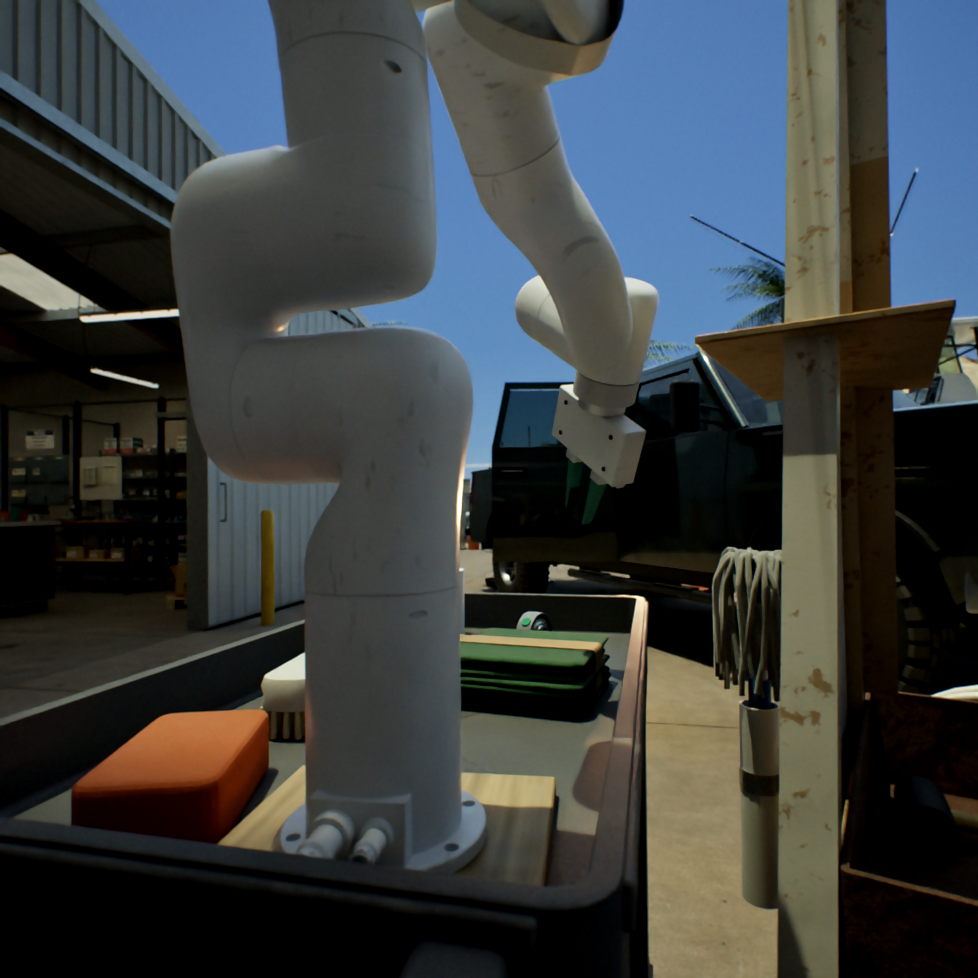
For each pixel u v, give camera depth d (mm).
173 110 5210
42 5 4031
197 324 380
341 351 368
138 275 7956
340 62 336
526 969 244
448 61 489
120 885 287
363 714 356
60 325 9434
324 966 269
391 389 353
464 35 472
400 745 358
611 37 455
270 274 371
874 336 550
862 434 820
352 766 357
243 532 5904
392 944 257
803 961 471
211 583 5444
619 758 392
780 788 498
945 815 717
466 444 400
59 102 4158
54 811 471
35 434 8622
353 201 345
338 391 360
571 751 576
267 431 377
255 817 428
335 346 372
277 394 371
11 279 8129
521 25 456
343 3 332
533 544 4852
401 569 360
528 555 4859
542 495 4843
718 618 985
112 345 10052
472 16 451
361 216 348
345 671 358
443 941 252
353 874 271
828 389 533
